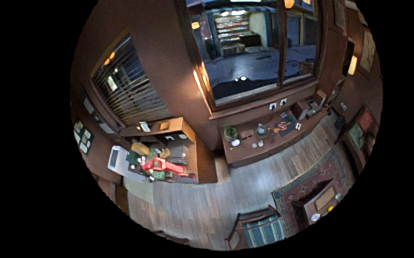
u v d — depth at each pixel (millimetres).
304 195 497
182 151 754
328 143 965
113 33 262
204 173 824
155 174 614
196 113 878
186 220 439
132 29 334
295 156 1123
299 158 1064
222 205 748
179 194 878
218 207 720
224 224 433
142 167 373
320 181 527
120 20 240
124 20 260
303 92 1058
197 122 958
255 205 672
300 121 909
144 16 321
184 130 814
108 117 646
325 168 651
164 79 619
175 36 473
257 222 289
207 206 734
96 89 388
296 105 921
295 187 696
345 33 515
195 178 629
